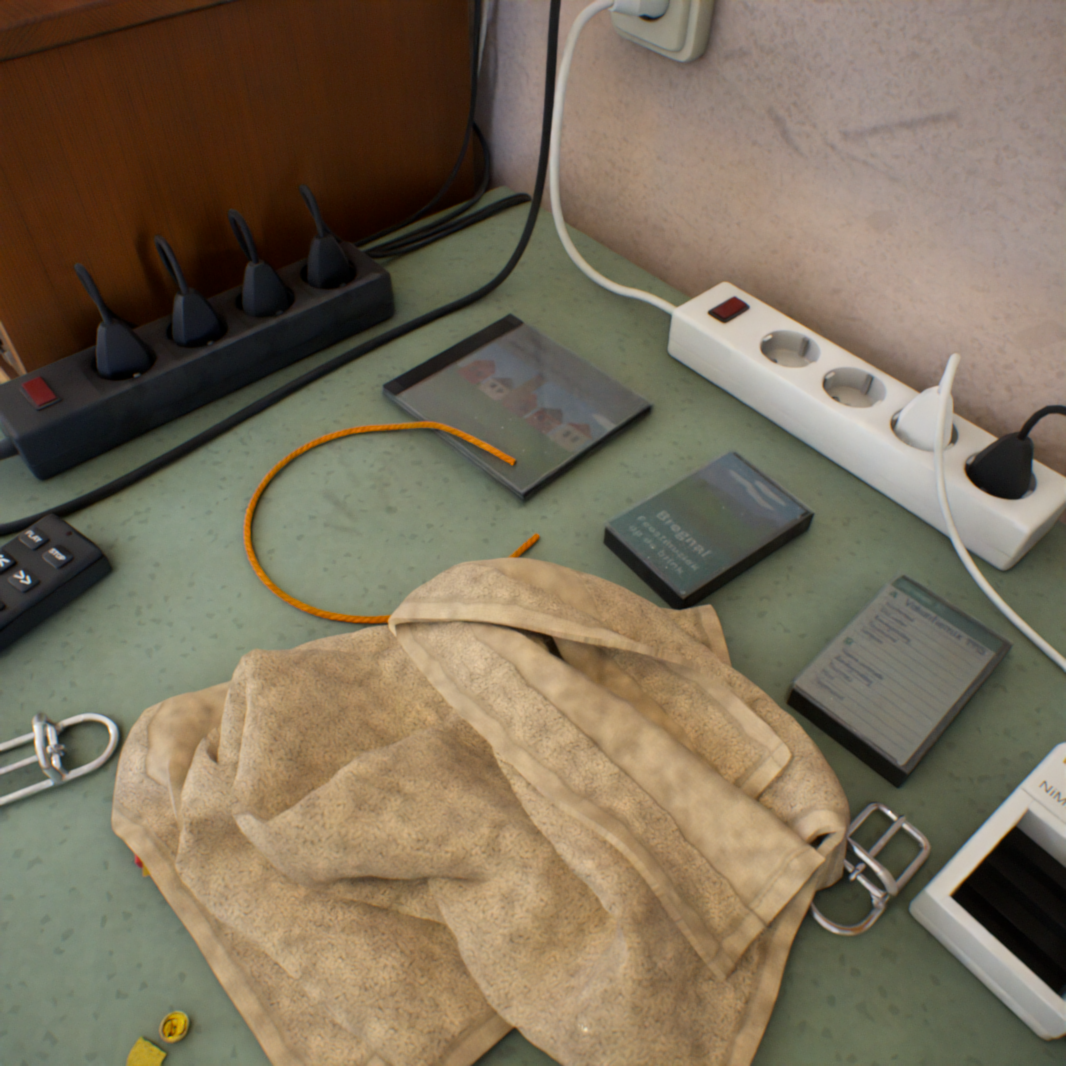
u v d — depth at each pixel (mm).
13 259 601
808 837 391
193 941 398
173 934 399
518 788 405
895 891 400
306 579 529
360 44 677
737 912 388
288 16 630
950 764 460
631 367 661
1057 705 483
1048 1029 369
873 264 618
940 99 530
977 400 610
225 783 404
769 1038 377
